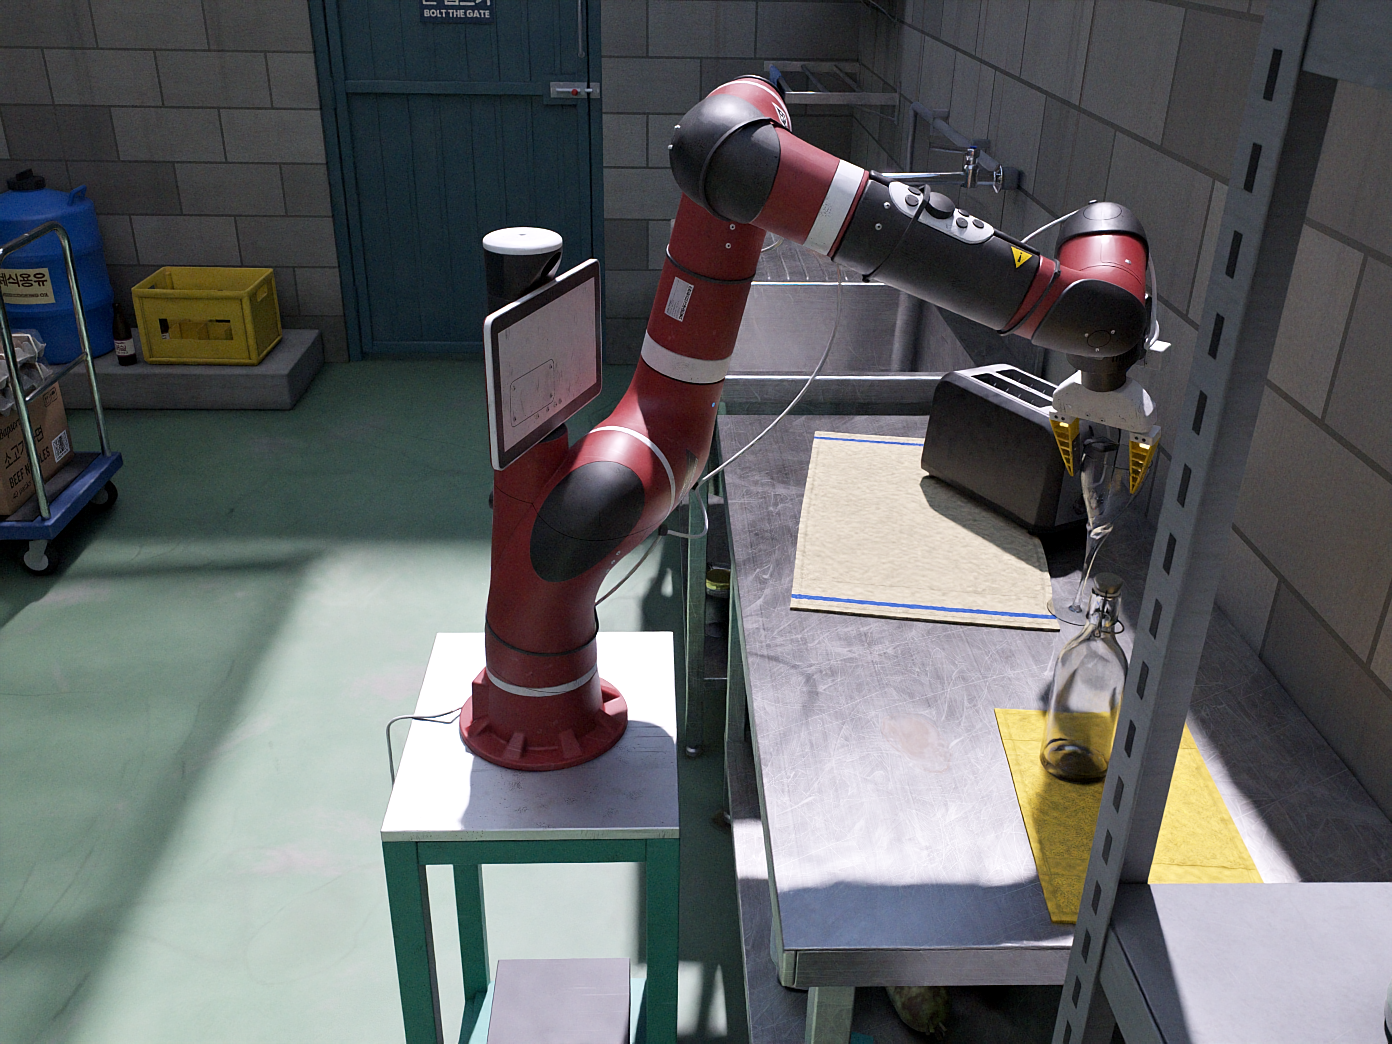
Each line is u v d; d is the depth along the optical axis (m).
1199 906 0.766
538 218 4.898
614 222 4.859
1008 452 1.802
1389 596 1.284
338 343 5.048
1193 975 0.716
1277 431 1.513
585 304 1.387
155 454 4.234
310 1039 2.085
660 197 4.821
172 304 4.504
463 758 1.480
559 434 1.363
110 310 4.683
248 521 3.795
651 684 1.625
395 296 5.018
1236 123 1.621
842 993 1.138
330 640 3.197
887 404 2.447
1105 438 1.755
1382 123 1.299
